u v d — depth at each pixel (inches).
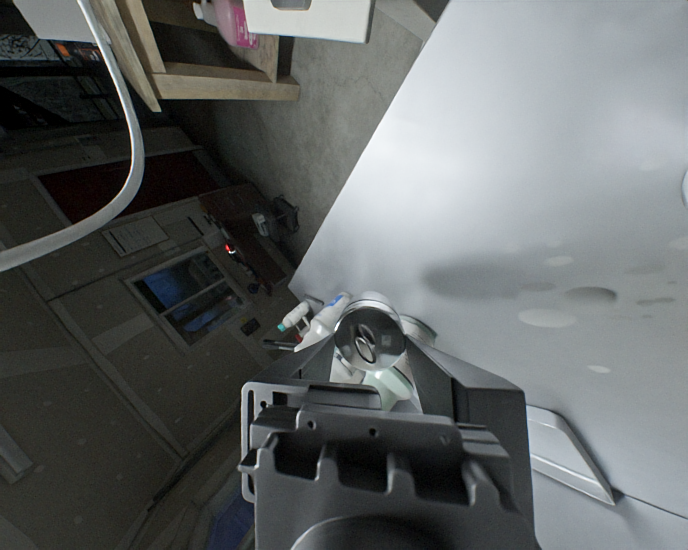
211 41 51.76
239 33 30.11
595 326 5.48
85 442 43.47
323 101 39.69
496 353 8.89
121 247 76.35
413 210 7.57
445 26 4.13
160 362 70.98
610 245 4.34
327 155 47.97
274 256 109.77
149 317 74.11
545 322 6.48
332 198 56.61
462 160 5.48
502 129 4.52
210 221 80.78
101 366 62.82
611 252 4.39
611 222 4.12
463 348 10.34
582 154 3.87
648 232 3.80
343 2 6.04
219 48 51.29
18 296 53.29
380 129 6.57
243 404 2.62
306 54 35.98
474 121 4.79
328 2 6.31
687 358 4.35
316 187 58.76
